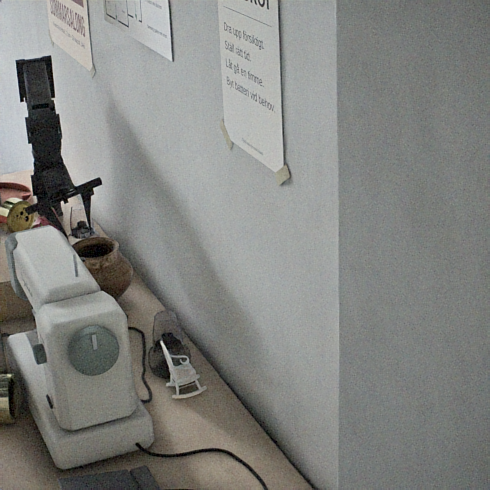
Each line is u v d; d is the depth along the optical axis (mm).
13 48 3190
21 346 1825
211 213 1737
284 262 1486
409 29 527
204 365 1884
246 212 1584
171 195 1927
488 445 541
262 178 1495
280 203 1453
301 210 1391
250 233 1588
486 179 493
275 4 1318
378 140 586
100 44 2180
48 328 1504
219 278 1771
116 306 1556
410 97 542
